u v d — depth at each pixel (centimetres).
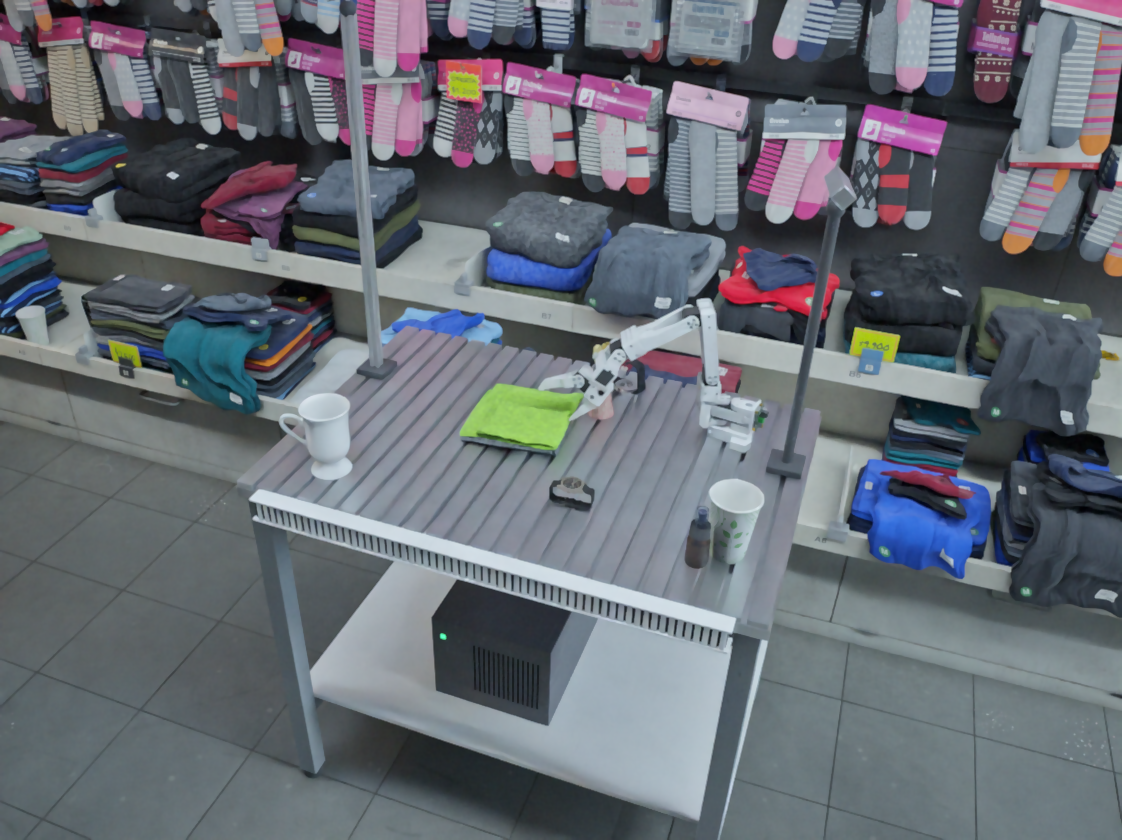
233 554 255.7
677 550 144.0
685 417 175.5
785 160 228.4
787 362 226.7
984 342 214.5
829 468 240.9
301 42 263.9
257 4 250.5
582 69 254.0
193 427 275.6
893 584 221.8
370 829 188.2
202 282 302.8
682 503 153.8
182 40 274.4
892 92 234.2
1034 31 205.0
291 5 262.1
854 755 206.7
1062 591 196.1
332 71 263.8
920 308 214.6
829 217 138.4
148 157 282.2
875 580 222.9
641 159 240.6
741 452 166.8
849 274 261.7
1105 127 198.9
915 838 189.7
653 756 177.8
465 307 249.5
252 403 249.0
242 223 268.5
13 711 208.8
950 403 218.1
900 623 226.8
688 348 233.7
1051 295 246.2
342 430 152.4
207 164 279.9
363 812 191.4
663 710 187.1
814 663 229.1
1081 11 189.0
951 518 207.9
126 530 262.4
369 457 161.8
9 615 233.5
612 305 228.5
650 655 199.2
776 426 176.1
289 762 200.8
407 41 241.6
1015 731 213.0
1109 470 218.3
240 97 276.2
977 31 207.6
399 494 154.4
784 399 254.7
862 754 206.9
